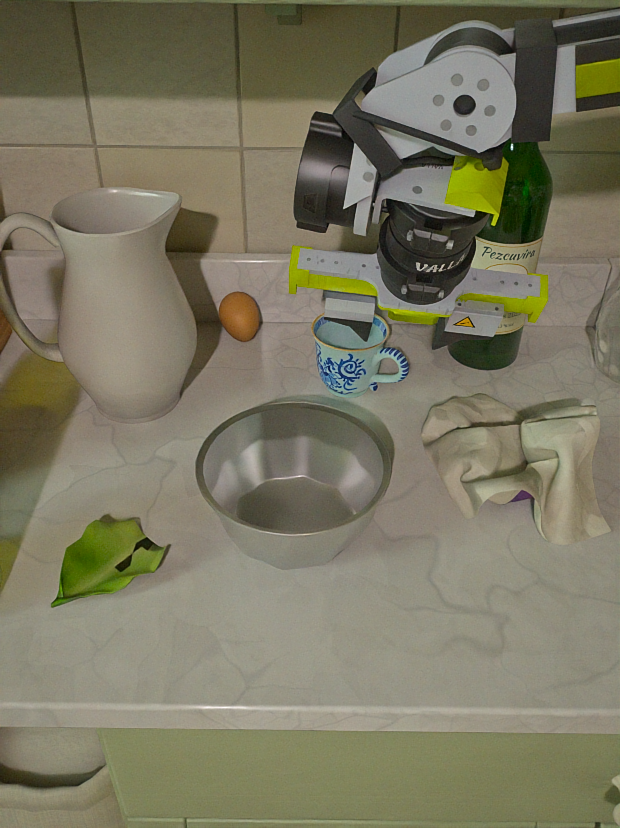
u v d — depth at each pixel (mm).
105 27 735
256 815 654
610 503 685
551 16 726
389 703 536
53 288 876
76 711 535
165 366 710
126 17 729
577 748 581
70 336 696
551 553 640
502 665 559
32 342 710
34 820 954
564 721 539
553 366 843
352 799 635
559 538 642
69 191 837
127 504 678
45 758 972
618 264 854
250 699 537
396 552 640
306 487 694
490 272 569
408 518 669
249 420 668
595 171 819
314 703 535
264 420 676
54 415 771
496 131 428
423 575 621
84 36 740
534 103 418
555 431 648
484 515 672
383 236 534
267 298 882
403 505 681
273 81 765
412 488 697
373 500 589
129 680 547
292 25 733
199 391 803
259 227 862
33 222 645
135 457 725
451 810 646
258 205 845
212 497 590
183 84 767
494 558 636
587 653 568
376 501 586
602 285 869
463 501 672
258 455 687
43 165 819
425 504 682
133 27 735
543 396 802
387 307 560
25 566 624
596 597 607
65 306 693
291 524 660
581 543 649
